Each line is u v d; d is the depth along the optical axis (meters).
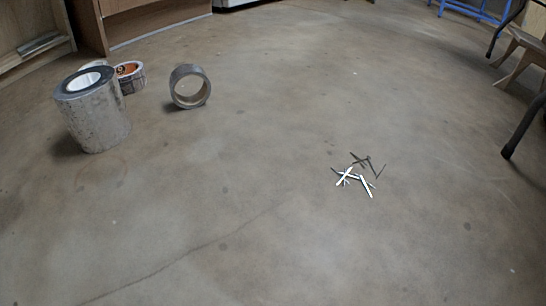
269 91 0.665
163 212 0.387
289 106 0.616
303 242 0.360
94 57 0.868
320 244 0.358
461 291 0.287
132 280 0.300
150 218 0.377
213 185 0.434
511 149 0.480
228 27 1.076
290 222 0.385
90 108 0.419
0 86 0.715
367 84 0.719
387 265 0.330
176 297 0.291
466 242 0.347
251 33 1.013
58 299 0.257
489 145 0.535
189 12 1.137
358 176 0.454
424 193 0.427
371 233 0.370
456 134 0.562
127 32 0.934
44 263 0.292
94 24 0.787
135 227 0.363
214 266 0.328
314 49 0.900
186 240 0.354
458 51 1.078
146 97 0.637
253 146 0.509
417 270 0.320
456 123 0.598
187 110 0.594
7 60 0.743
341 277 0.319
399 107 0.636
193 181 0.438
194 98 0.615
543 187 0.425
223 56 0.830
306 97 0.649
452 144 0.532
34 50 0.766
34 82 0.739
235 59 0.812
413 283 0.306
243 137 0.528
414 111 0.627
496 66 0.968
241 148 0.503
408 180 0.450
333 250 0.350
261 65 0.781
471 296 0.278
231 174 0.453
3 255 0.280
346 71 0.775
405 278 0.313
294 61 0.811
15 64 0.724
